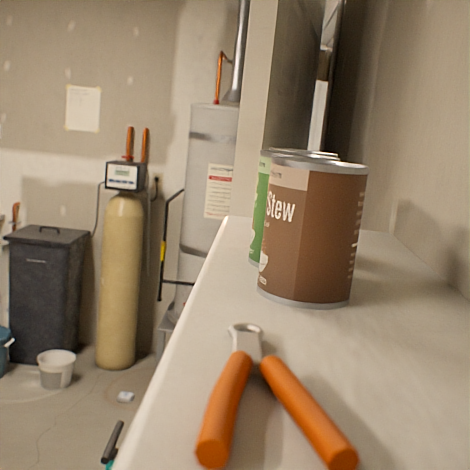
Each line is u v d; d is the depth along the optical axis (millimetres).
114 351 3516
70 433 2824
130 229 3384
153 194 3685
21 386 3238
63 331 3474
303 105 1532
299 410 248
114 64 3546
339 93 1559
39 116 3634
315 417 239
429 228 625
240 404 269
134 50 3524
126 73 3552
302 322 392
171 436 236
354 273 546
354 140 1202
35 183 3717
